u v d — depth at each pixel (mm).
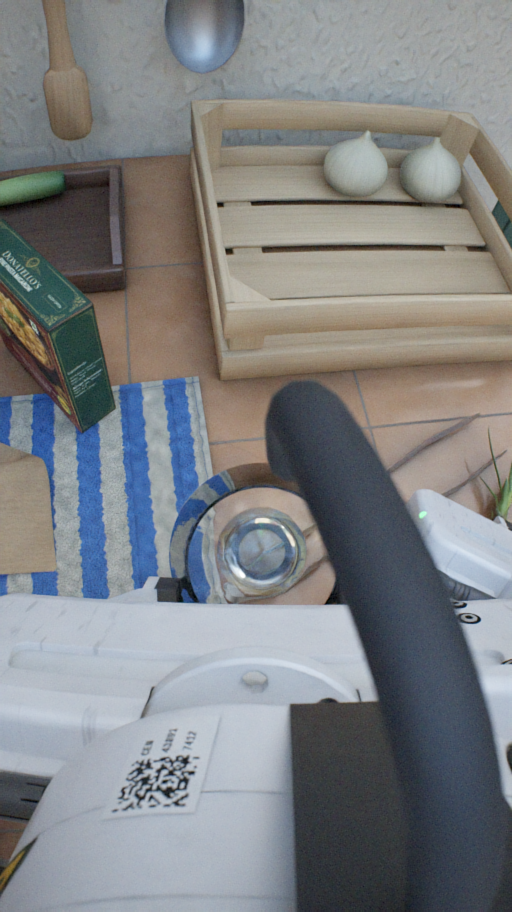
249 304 407
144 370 491
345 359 491
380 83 585
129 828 60
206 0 445
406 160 589
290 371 496
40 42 477
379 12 499
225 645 157
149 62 525
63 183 549
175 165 623
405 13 501
